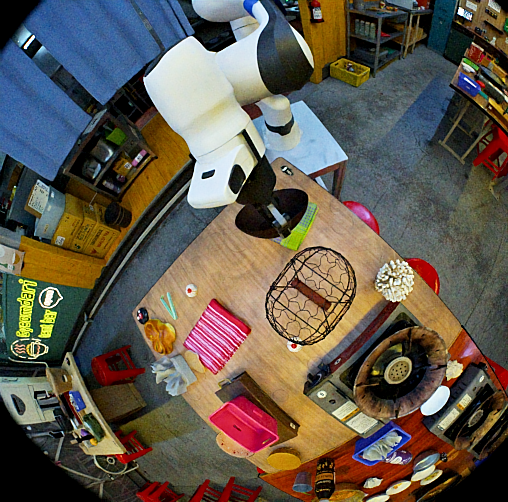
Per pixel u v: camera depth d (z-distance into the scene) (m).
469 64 0.656
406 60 1.722
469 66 0.638
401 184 1.296
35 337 0.868
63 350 1.379
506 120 0.427
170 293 0.658
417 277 0.475
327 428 0.383
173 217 1.715
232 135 0.195
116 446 0.428
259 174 0.247
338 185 0.940
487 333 0.704
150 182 1.592
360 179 1.393
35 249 0.750
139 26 0.555
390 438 0.264
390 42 1.883
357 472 0.262
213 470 0.811
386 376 0.339
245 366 0.520
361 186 1.376
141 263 1.667
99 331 1.584
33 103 0.355
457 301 0.916
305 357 0.492
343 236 0.575
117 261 1.599
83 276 1.314
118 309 1.591
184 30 0.798
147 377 1.292
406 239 1.177
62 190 1.136
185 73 0.135
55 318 1.128
